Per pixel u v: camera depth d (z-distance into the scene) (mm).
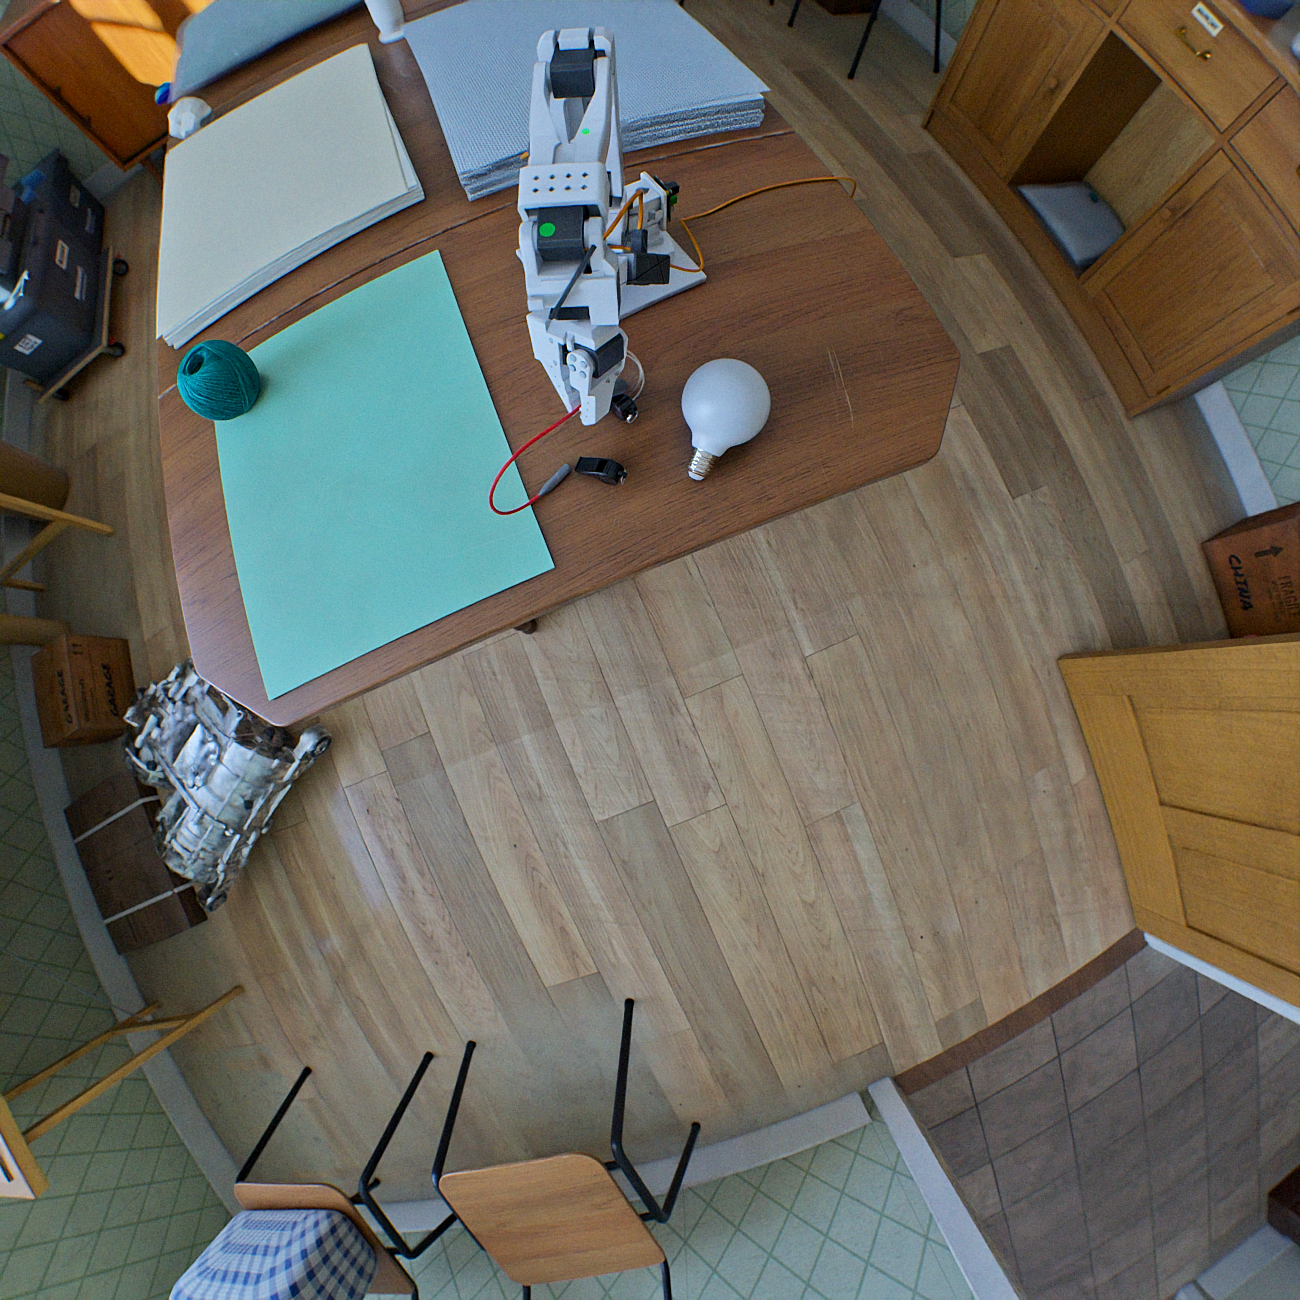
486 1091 1134
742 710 1201
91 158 1266
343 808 1201
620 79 470
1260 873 679
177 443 494
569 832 1188
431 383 485
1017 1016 1114
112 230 1414
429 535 473
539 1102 1128
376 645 466
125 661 1223
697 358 484
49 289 1011
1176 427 1236
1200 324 877
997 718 1184
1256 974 701
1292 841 596
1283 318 672
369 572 471
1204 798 805
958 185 1316
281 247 482
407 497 476
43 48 714
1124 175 1053
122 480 1297
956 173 1322
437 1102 1131
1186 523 1211
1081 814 1157
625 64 473
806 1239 740
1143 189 1025
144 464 1298
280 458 484
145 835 1135
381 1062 1143
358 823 1198
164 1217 806
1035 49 824
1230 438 1170
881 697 1196
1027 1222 1037
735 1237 801
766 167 504
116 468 1302
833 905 1160
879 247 493
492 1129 1122
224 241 488
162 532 1275
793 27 1403
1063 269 1200
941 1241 619
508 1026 1151
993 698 1189
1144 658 883
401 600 468
